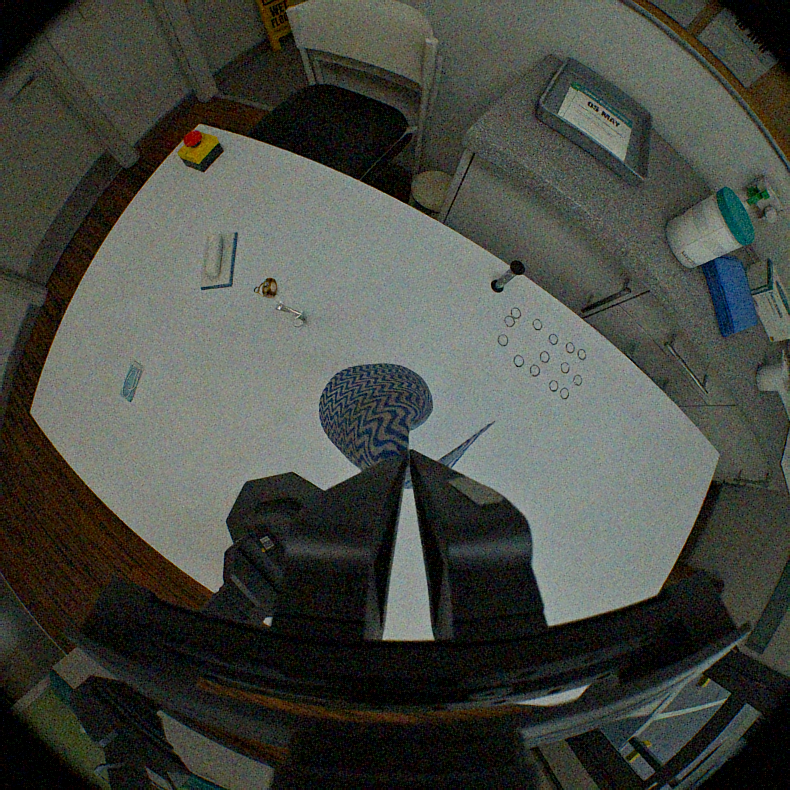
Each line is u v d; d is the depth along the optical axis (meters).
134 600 0.050
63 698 0.550
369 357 0.546
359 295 0.550
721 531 1.177
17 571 0.990
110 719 0.073
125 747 0.057
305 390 0.534
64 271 1.179
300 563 0.066
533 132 0.440
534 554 0.550
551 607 0.547
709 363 0.491
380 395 0.254
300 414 0.531
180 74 1.029
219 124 1.302
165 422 0.508
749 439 0.576
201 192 0.536
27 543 1.038
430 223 0.569
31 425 1.110
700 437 0.604
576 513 0.562
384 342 0.549
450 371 0.556
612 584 0.562
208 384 0.520
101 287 0.506
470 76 0.679
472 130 0.429
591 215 0.438
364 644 0.052
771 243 0.432
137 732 0.092
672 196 0.468
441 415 0.550
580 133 0.416
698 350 0.536
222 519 0.508
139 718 0.123
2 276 0.770
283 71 1.354
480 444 0.553
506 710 1.244
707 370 0.556
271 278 0.517
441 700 0.054
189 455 0.509
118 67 0.653
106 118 0.841
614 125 0.458
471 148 0.461
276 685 0.056
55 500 1.105
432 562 0.097
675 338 0.571
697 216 0.362
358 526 0.069
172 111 1.204
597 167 0.448
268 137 0.747
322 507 0.078
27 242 0.872
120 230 0.516
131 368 0.504
